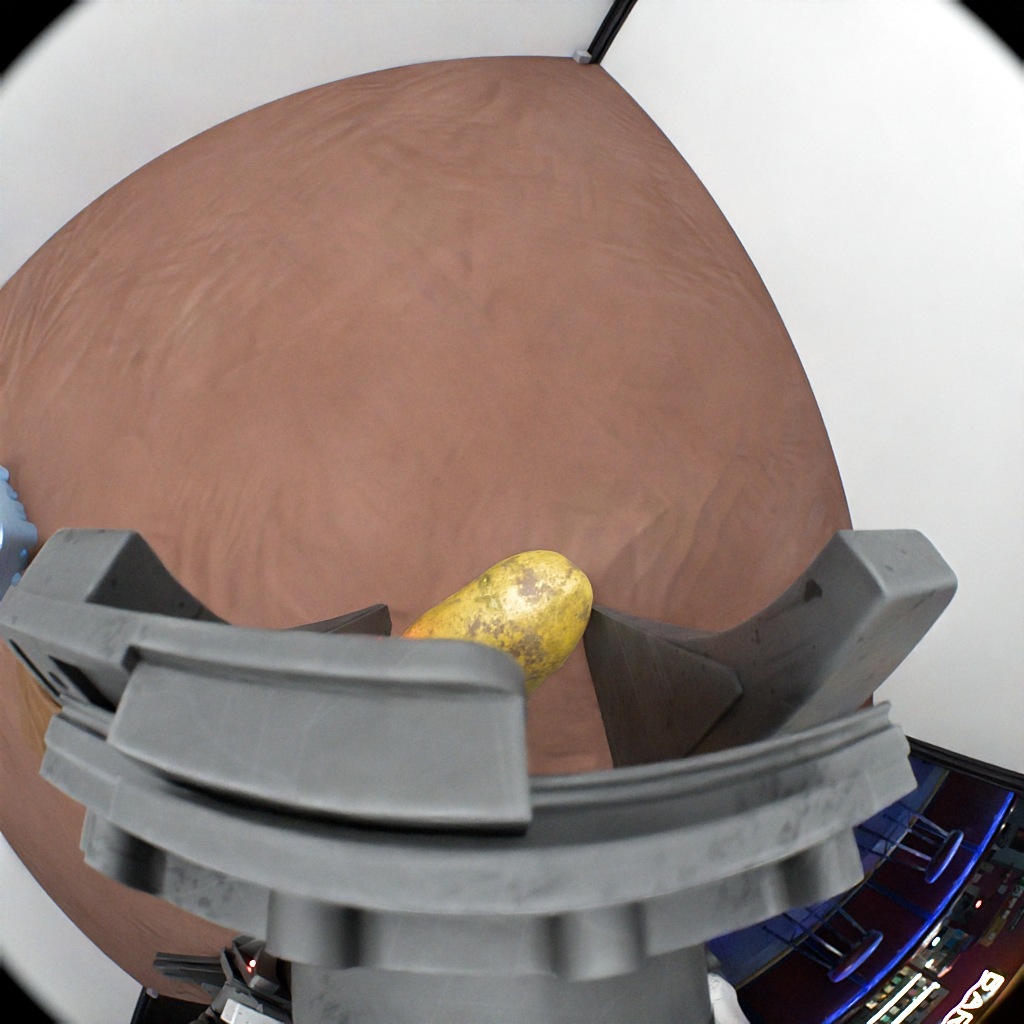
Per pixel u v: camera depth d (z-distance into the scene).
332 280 0.312
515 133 0.349
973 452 0.247
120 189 0.238
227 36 0.139
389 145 0.319
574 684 0.357
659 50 0.289
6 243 0.138
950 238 0.171
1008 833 1.319
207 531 0.290
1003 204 0.091
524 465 0.349
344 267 0.314
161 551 0.279
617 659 0.112
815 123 0.218
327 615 0.313
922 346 0.263
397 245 0.324
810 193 0.286
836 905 1.227
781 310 0.416
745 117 0.283
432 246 0.331
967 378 0.226
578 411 0.359
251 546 0.299
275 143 0.289
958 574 0.298
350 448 0.318
